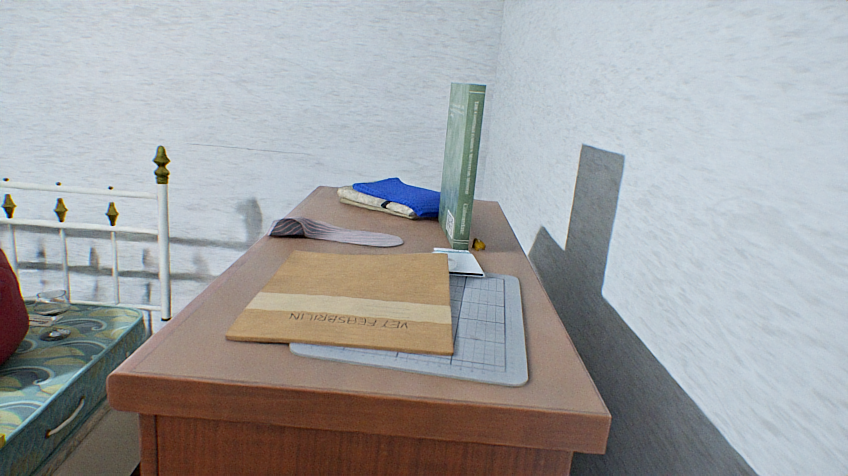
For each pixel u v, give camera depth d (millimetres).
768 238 550
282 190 2226
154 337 528
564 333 618
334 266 747
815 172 496
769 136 560
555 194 1265
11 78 2074
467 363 525
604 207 973
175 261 2284
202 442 493
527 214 1505
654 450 741
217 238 2266
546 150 1365
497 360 536
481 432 471
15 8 2013
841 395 451
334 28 2076
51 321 1740
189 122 2143
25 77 2075
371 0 2057
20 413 1300
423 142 2200
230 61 2091
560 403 478
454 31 2097
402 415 469
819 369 475
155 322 2349
